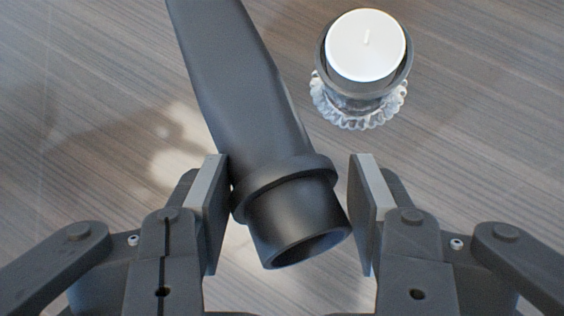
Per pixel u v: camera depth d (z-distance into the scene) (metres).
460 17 0.269
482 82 0.260
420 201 0.252
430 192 0.252
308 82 0.276
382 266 0.069
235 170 0.127
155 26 0.300
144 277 0.067
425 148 0.257
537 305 0.071
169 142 0.282
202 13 0.165
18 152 0.297
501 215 0.244
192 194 0.105
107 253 0.088
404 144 0.259
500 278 0.082
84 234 0.085
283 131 0.128
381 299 0.061
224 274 0.260
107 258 0.087
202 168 0.120
